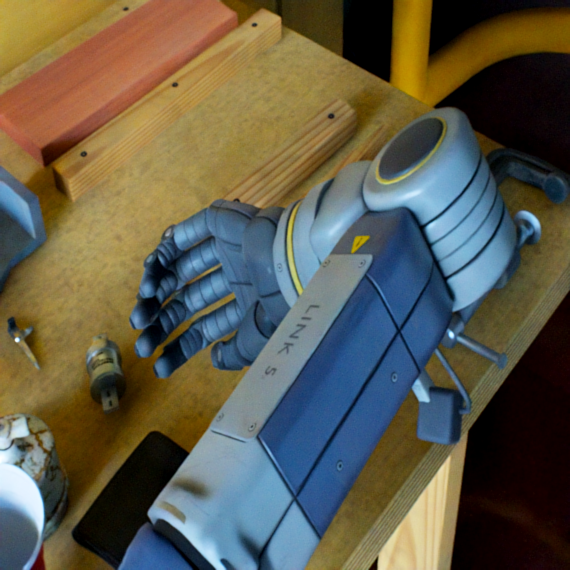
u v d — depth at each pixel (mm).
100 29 1044
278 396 402
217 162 882
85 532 614
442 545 1054
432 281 447
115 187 864
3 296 778
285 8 1329
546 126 2451
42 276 792
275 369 418
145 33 997
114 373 683
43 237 816
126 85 935
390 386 429
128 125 886
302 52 997
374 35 2769
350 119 883
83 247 813
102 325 752
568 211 817
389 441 667
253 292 589
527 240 780
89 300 771
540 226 775
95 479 657
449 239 453
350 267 438
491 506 1723
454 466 981
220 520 376
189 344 642
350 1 2575
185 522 379
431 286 445
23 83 945
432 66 1903
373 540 634
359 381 417
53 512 625
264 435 392
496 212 462
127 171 879
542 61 2644
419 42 1785
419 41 1783
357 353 416
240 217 560
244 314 617
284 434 394
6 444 603
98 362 689
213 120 925
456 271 462
